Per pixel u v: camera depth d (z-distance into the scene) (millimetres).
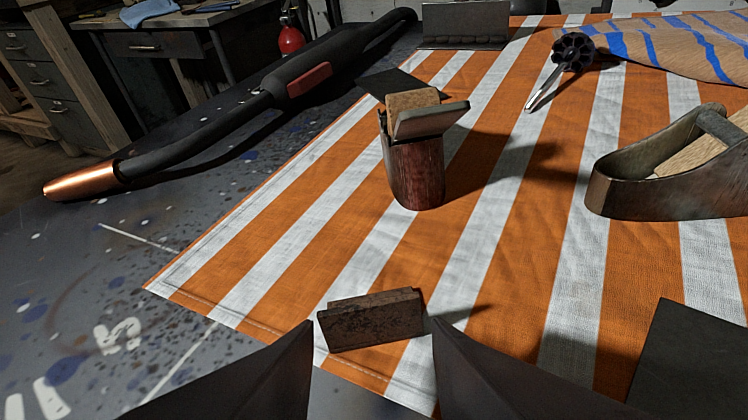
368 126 322
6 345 194
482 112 313
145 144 363
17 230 277
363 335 157
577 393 68
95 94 1978
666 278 168
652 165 210
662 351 142
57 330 197
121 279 219
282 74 357
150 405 67
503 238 201
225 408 65
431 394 144
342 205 242
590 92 314
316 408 147
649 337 147
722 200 183
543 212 212
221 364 168
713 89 290
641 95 298
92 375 173
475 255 194
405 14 553
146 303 202
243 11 1489
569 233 197
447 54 434
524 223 207
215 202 269
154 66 2304
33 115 2461
